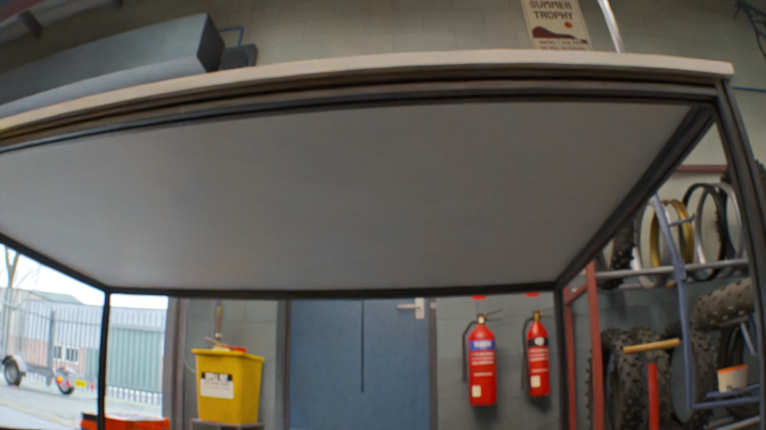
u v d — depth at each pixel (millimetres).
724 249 2154
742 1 3089
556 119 742
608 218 1142
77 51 3422
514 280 1727
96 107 679
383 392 2858
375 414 2815
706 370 1857
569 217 1145
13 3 233
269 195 1020
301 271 1590
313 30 3618
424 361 2898
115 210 1092
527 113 730
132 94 671
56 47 4087
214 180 947
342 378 2913
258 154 852
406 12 3582
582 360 2593
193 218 1144
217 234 1253
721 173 2863
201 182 955
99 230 1231
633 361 1957
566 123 752
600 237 1210
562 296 1729
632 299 2673
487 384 2463
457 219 1154
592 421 2345
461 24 3488
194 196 1020
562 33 3364
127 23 3995
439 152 851
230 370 2421
